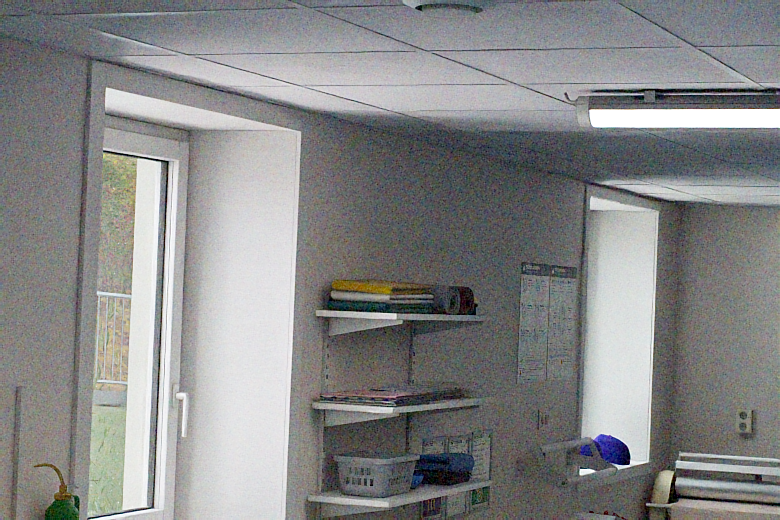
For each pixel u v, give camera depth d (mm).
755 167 7032
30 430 4303
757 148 6222
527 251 7503
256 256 5578
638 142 6180
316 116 5657
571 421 8114
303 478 5652
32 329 4298
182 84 4873
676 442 9691
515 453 7444
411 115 5586
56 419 4401
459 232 6797
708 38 3766
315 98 5216
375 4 3505
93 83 4479
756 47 3849
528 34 3814
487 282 7085
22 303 4258
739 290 9587
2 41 4155
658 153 6582
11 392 4229
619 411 9331
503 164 7210
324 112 5602
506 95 4946
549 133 5987
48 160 4337
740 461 9557
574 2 3374
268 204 5567
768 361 9517
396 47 4092
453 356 6780
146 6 3645
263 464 5547
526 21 3640
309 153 5588
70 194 4427
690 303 9685
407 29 3813
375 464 5639
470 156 6877
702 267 9666
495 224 7147
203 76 4792
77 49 4349
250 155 5596
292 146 5542
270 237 5561
